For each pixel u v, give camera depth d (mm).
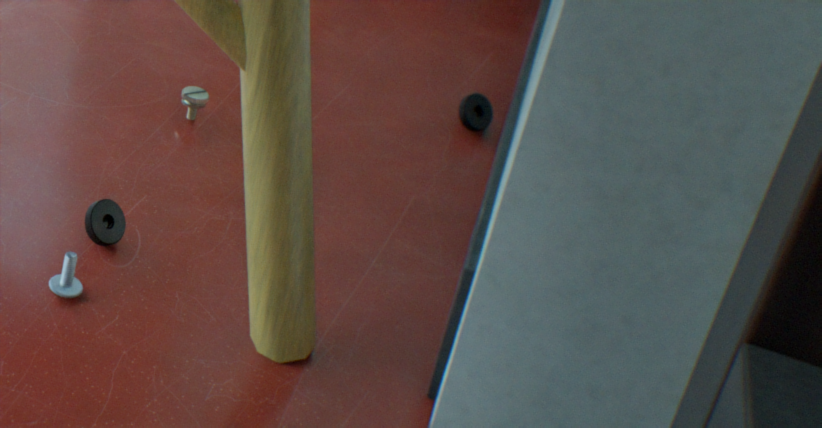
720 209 520
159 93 866
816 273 461
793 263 462
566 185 538
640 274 540
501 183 655
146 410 615
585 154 531
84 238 720
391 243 760
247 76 612
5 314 657
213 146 820
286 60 603
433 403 650
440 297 723
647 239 534
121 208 749
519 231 552
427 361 676
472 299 570
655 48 508
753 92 501
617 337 553
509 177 545
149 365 641
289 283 642
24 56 881
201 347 658
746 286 494
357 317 697
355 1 1032
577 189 537
